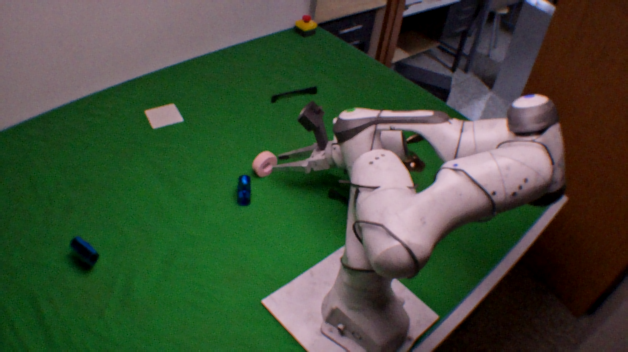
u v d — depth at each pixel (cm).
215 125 148.4
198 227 118.0
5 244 105.4
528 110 79.3
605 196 183.7
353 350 95.9
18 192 118.4
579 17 167.7
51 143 134.3
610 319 168.6
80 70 146.3
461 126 95.9
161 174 130.1
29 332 89.8
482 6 348.1
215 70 172.2
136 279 104.5
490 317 212.3
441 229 74.3
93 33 141.8
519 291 224.9
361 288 88.8
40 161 128.2
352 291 90.7
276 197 128.6
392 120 99.6
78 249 101.0
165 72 168.3
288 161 139.7
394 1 249.3
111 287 101.9
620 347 168.1
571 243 206.5
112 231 113.6
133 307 99.1
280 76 173.5
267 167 133.6
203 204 123.8
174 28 163.4
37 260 103.8
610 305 185.8
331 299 97.1
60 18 130.2
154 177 128.9
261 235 118.5
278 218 123.2
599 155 181.0
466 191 74.4
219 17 174.4
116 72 157.2
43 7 123.9
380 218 74.2
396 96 172.3
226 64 176.1
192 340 95.4
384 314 93.1
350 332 96.4
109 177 126.9
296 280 108.7
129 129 142.8
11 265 101.3
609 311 178.6
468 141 93.8
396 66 294.2
